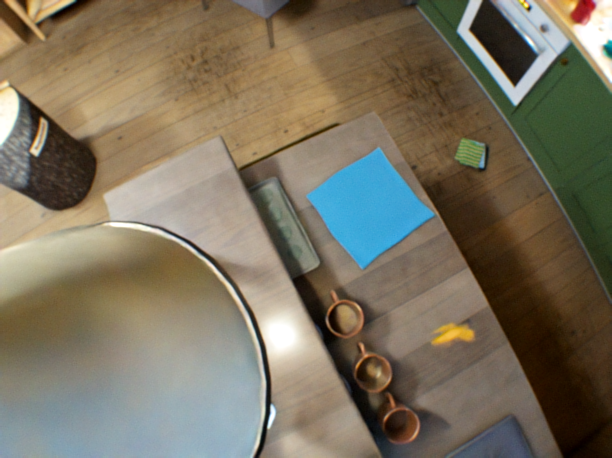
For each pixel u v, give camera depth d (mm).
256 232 920
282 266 901
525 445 954
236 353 201
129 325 149
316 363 845
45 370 109
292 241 1122
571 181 1834
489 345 1044
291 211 1132
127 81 2319
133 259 186
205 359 178
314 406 821
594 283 1970
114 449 120
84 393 117
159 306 171
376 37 2380
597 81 1376
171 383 154
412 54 2346
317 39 2376
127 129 2226
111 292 154
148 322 159
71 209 2101
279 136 2198
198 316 190
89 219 2084
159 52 2372
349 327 1057
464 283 1089
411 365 1034
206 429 167
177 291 189
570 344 1888
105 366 128
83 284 146
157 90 2293
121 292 159
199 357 175
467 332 1054
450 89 2279
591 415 1781
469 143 2160
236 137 2199
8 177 1568
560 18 1350
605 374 1836
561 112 1690
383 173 1170
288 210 1144
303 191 1161
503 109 2197
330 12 2438
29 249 152
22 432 95
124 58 2370
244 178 1173
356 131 1210
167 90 2291
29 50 2439
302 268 1103
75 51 2409
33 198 1905
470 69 2301
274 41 2375
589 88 1446
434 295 1082
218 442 174
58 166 1804
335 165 1181
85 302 139
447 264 1104
